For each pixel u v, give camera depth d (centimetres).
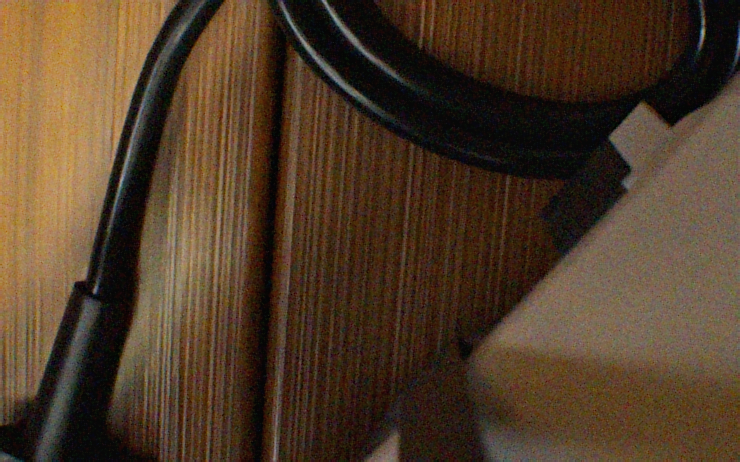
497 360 7.9
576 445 6.3
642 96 16.0
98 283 16.2
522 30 16.3
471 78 16.4
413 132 16.1
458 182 16.6
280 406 17.3
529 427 6.9
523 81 16.4
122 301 16.4
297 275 16.9
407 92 16.1
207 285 17.0
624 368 6.4
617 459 5.8
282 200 16.8
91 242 16.9
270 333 17.2
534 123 16.0
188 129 16.6
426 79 16.0
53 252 16.9
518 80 16.4
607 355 6.7
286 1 15.8
